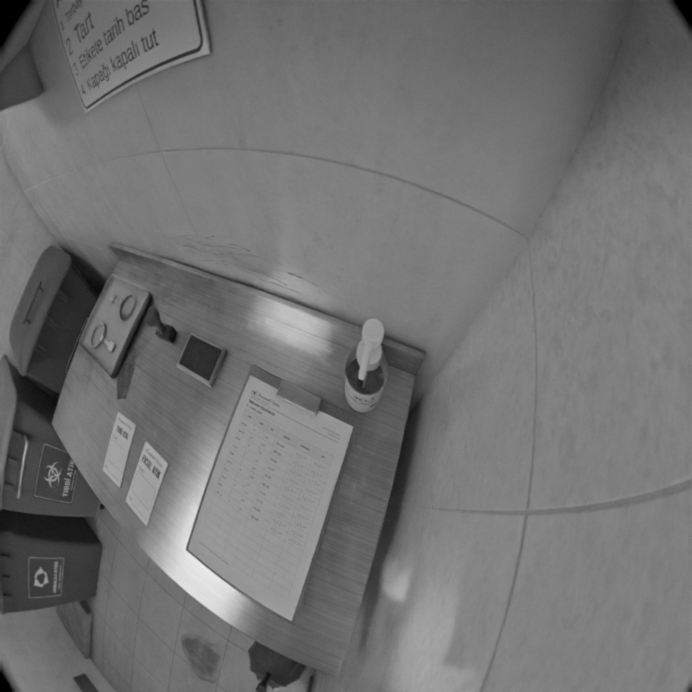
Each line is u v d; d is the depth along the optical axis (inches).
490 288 10.78
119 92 6.68
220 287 18.90
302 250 13.57
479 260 9.92
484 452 8.26
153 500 14.63
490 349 9.99
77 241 24.93
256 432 16.81
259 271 16.52
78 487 31.69
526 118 5.08
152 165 10.89
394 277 12.78
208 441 16.61
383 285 13.55
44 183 13.76
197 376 17.70
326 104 7.12
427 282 12.17
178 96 7.33
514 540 5.02
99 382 17.43
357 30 4.93
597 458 3.22
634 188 2.59
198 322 19.78
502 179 6.94
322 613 13.22
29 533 16.27
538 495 4.72
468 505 8.21
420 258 11.20
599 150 3.65
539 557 3.92
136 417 16.72
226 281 18.35
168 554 13.53
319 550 14.66
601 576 2.18
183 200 12.88
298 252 13.80
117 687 22.98
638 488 2.06
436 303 13.06
